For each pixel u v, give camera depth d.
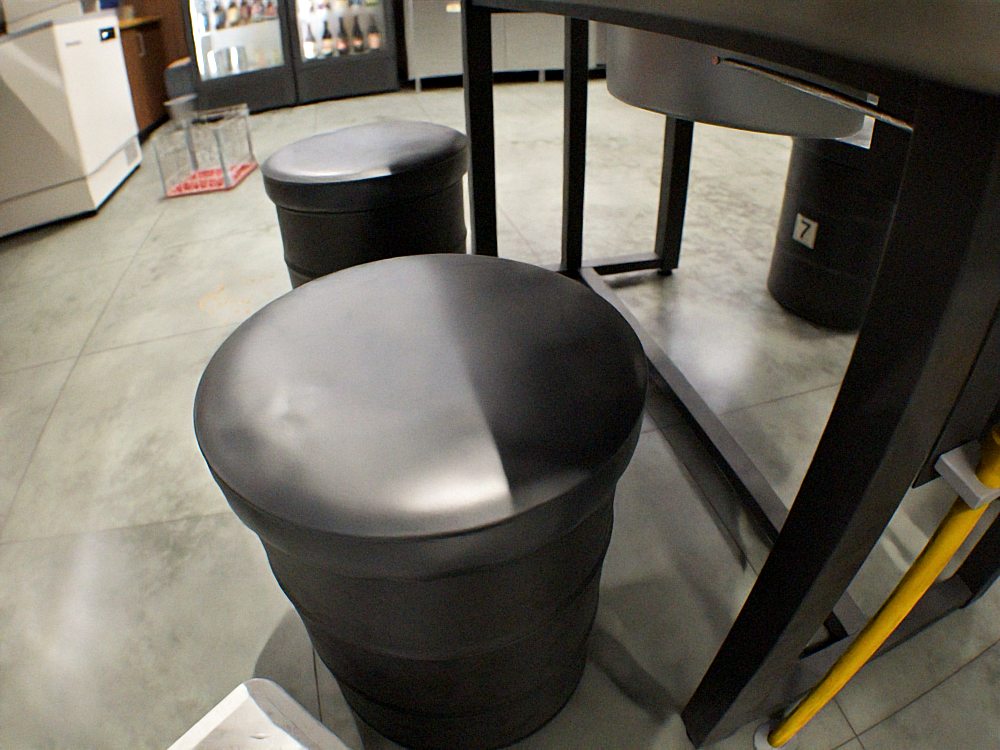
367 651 0.434
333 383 0.407
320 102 3.565
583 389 0.393
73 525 0.833
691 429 0.977
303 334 0.459
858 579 0.736
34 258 1.807
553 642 0.483
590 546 0.442
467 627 0.402
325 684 0.652
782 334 1.248
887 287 0.259
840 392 0.308
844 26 0.098
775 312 1.323
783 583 0.384
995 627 0.627
